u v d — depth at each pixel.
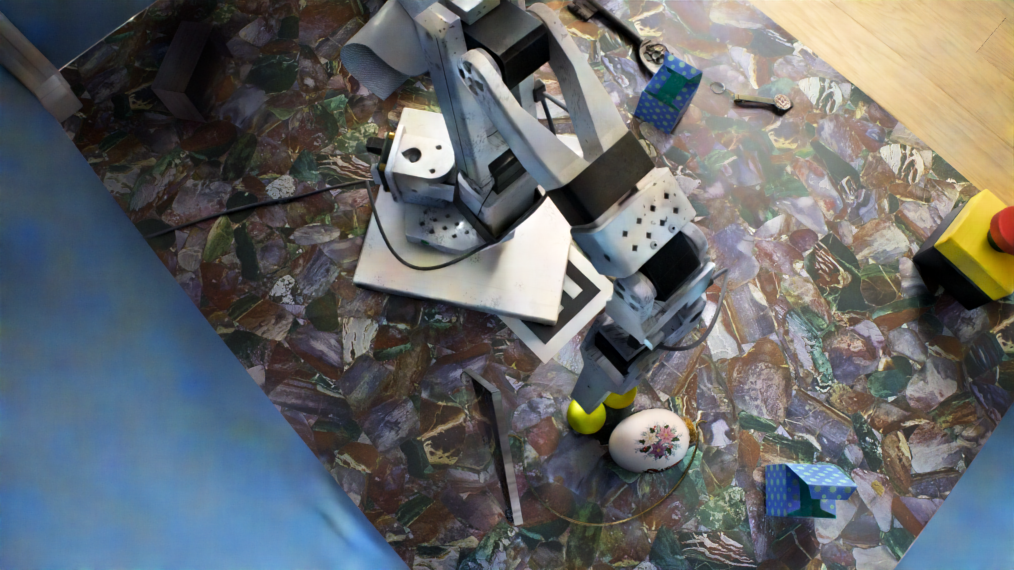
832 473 0.437
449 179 0.479
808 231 0.554
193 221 0.548
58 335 0.233
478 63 0.288
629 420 0.464
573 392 0.448
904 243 0.551
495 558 0.466
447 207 0.525
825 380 0.511
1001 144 1.495
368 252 0.527
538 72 0.604
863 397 0.506
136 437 0.228
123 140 0.578
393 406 0.502
